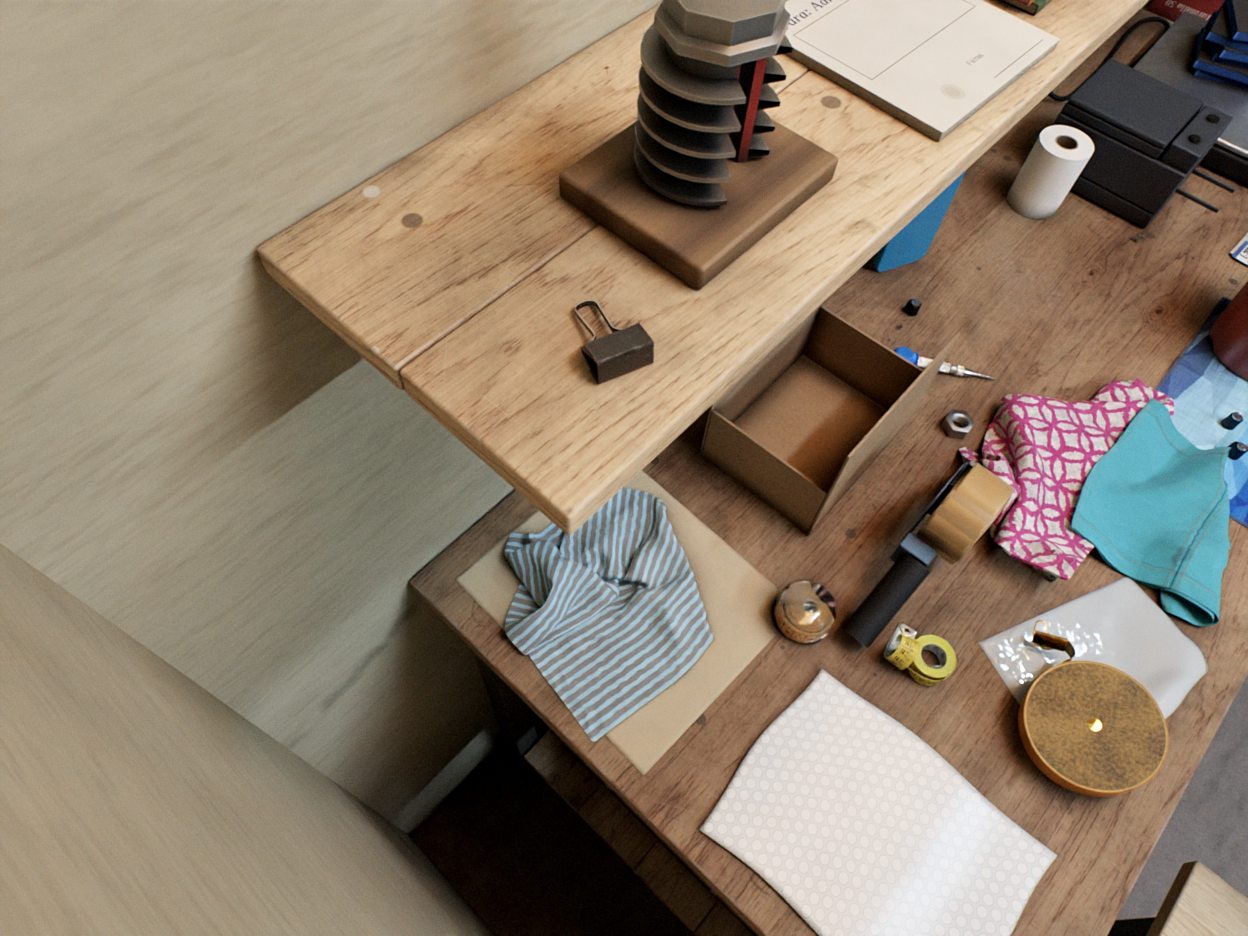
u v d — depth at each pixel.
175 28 0.369
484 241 0.476
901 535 0.925
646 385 0.427
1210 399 1.033
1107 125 1.131
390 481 0.737
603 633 0.853
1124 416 0.978
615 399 0.422
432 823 1.587
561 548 0.889
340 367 0.592
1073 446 0.948
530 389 0.424
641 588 0.868
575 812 1.605
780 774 0.786
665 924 1.512
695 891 1.399
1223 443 1.000
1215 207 1.135
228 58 0.395
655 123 0.445
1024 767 0.800
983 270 1.138
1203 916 0.873
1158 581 0.888
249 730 0.759
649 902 1.530
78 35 0.342
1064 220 1.194
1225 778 1.674
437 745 1.334
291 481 0.630
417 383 0.424
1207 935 0.864
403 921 0.663
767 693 0.830
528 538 0.891
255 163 0.440
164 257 0.434
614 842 1.434
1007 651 0.859
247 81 0.409
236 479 0.582
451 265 0.466
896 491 0.954
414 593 0.917
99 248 0.405
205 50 0.385
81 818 0.258
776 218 0.479
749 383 0.940
